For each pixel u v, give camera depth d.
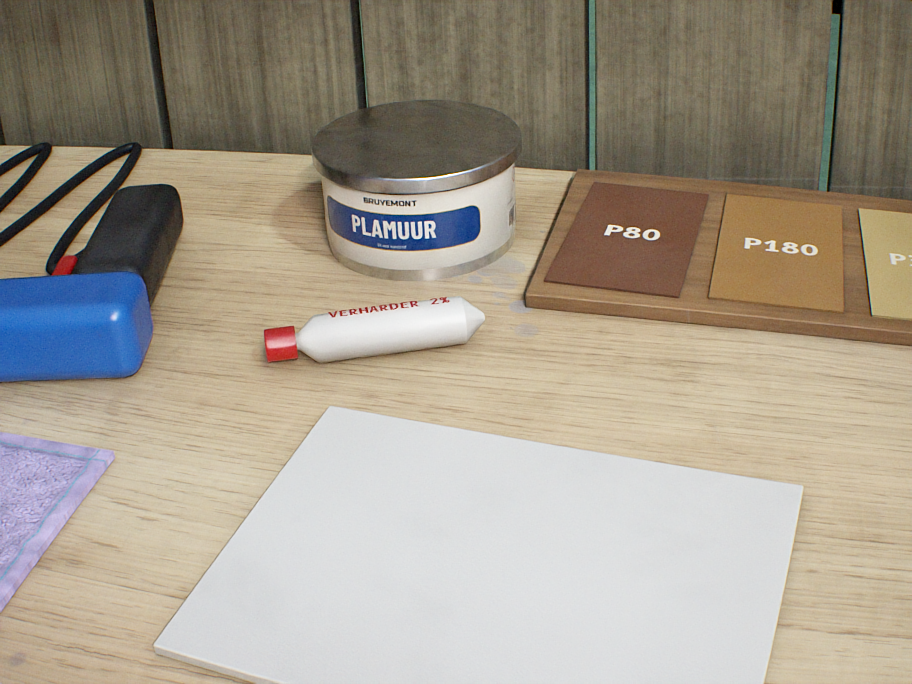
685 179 0.683
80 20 0.765
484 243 0.612
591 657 0.383
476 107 0.653
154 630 0.407
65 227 0.688
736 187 0.672
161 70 0.784
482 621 0.400
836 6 0.654
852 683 0.369
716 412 0.503
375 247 0.604
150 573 0.433
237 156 0.762
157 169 0.753
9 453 0.492
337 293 0.603
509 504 0.452
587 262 0.600
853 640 0.386
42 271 0.642
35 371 0.537
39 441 0.499
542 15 0.688
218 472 0.484
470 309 0.549
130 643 0.402
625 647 0.386
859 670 0.374
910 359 0.529
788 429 0.490
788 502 0.443
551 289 0.581
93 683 0.385
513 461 0.474
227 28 0.744
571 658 0.383
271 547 0.436
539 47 0.699
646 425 0.498
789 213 0.639
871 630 0.389
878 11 0.631
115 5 0.752
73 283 0.543
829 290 0.567
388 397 0.524
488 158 0.592
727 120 0.691
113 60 0.775
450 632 0.396
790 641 0.388
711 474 0.460
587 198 0.662
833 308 0.553
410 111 0.652
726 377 0.525
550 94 0.714
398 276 0.610
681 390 0.518
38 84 0.800
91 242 0.590
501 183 0.606
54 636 0.404
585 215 0.645
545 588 0.412
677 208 0.648
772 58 0.663
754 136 0.691
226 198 0.707
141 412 0.522
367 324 0.540
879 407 0.499
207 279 0.623
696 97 0.688
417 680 0.378
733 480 0.456
